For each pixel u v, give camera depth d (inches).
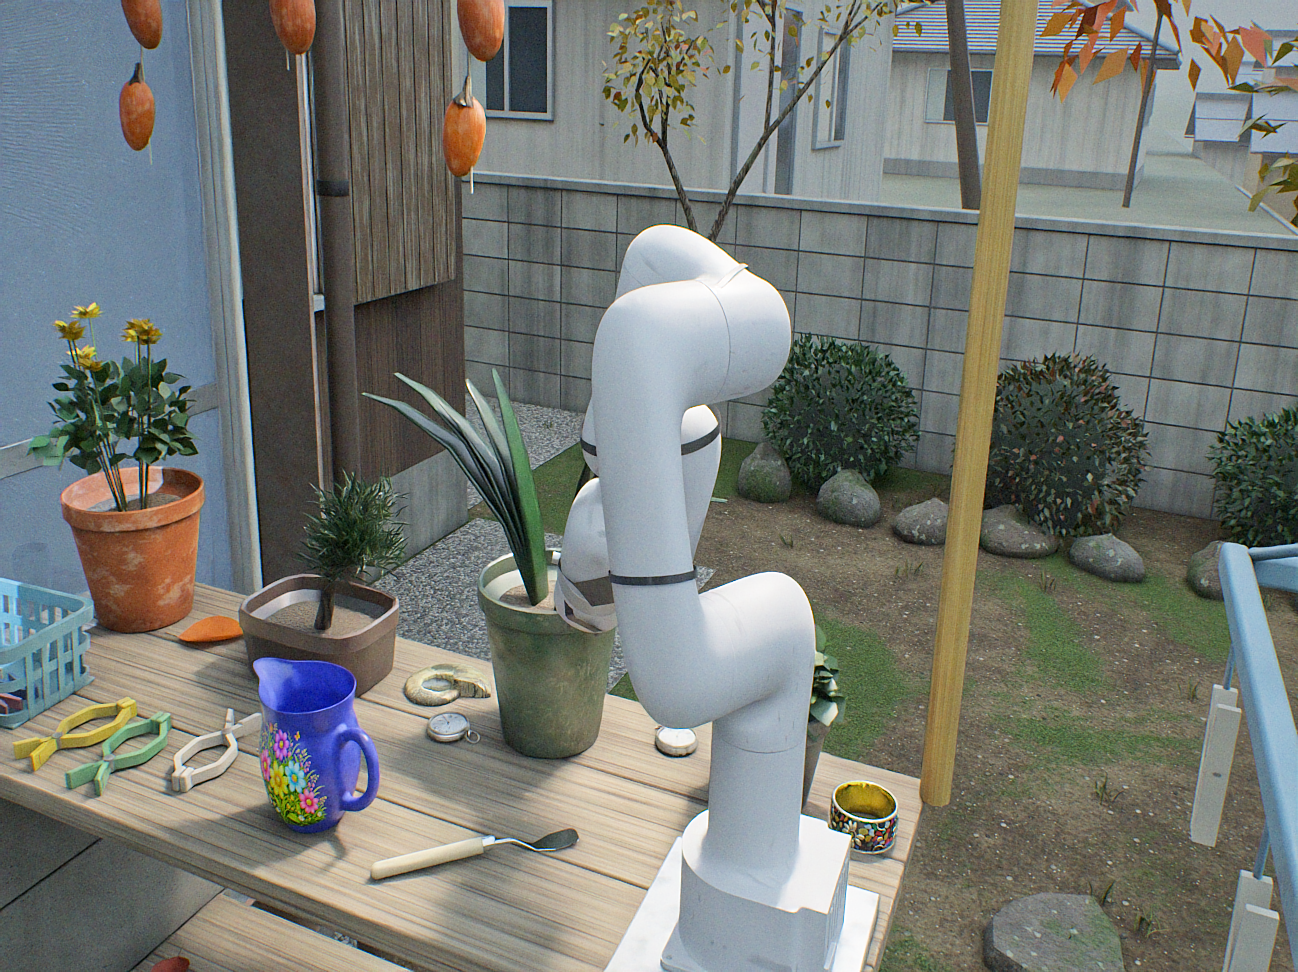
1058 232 229.24
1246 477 203.12
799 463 239.69
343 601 56.56
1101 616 184.60
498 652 47.41
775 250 254.49
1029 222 230.51
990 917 115.70
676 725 31.87
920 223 240.02
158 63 73.56
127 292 73.37
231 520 84.85
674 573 30.49
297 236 77.63
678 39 228.97
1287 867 12.24
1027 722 152.24
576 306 278.68
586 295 276.82
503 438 48.35
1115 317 228.60
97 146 69.99
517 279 283.75
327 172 84.00
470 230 286.01
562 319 281.16
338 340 87.44
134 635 57.43
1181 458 229.77
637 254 35.00
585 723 48.44
